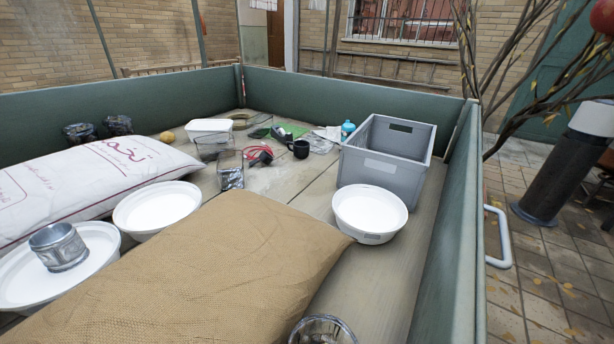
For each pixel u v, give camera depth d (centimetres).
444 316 28.3
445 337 25.1
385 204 82.6
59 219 64.5
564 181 174.3
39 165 75.4
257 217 59.7
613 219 184.3
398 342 50.4
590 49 63.3
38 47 306.8
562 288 144.9
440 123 117.3
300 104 156.7
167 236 54.1
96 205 70.8
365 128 110.5
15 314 52.0
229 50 548.7
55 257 53.7
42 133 97.3
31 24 296.4
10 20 282.4
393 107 126.0
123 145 90.9
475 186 46.8
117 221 67.1
